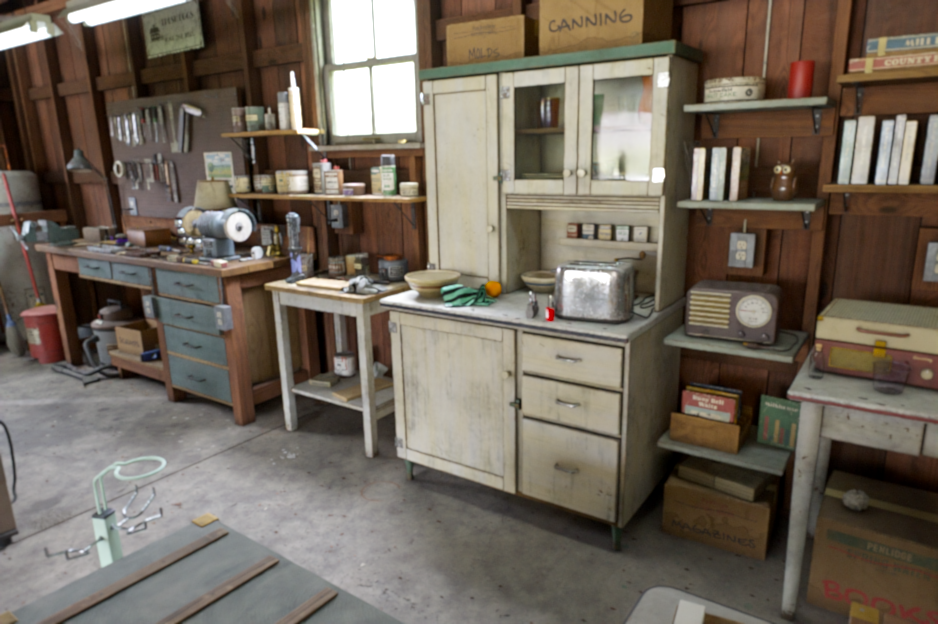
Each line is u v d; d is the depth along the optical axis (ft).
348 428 11.354
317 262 12.793
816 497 7.724
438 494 9.086
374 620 4.260
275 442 10.866
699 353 8.649
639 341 7.209
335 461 10.140
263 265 11.298
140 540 8.155
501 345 7.899
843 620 6.501
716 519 7.651
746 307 7.194
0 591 7.246
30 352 16.363
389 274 10.469
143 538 8.197
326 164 11.175
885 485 7.077
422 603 6.891
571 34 7.571
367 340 9.774
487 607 6.808
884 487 7.037
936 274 6.733
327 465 10.015
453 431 8.659
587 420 7.408
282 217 13.086
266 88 12.530
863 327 5.994
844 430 5.848
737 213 7.800
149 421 11.864
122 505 8.994
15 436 11.350
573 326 7.132
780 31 7.446
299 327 12.563
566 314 7.381
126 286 16.047
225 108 12.722
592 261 7.530
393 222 11.424
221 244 11.453
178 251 12.849
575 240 8.870
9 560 7.808
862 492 6.604
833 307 6.513
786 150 7.676
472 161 8.640
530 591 7.039
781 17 7.411
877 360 5.977
